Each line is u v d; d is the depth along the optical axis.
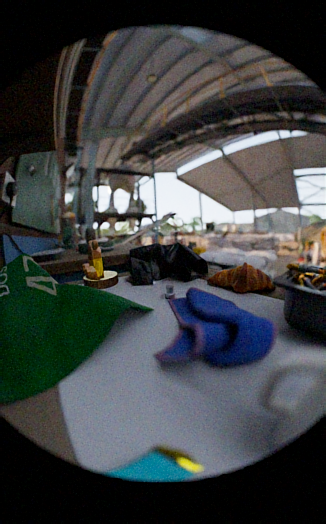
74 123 2.767
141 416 0.050
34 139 0.173
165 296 0.257
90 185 6.311
